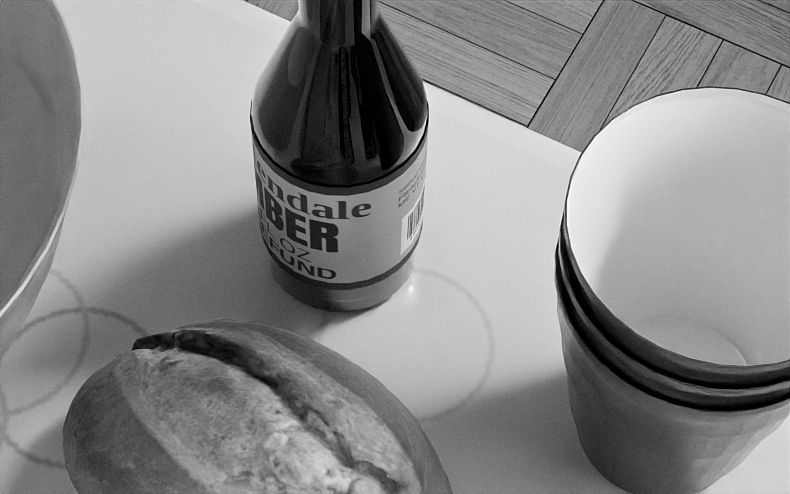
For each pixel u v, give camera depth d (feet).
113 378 2.083
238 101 2.495
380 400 2.041
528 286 2.370
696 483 2.141
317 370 2.035
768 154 1.989
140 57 2.525
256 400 1.997
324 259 2.211
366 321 2.339
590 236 2.025
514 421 2.278
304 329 2.330
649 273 2.173
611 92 5.462
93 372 2.292
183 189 2.425
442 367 2.310
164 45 2.536
